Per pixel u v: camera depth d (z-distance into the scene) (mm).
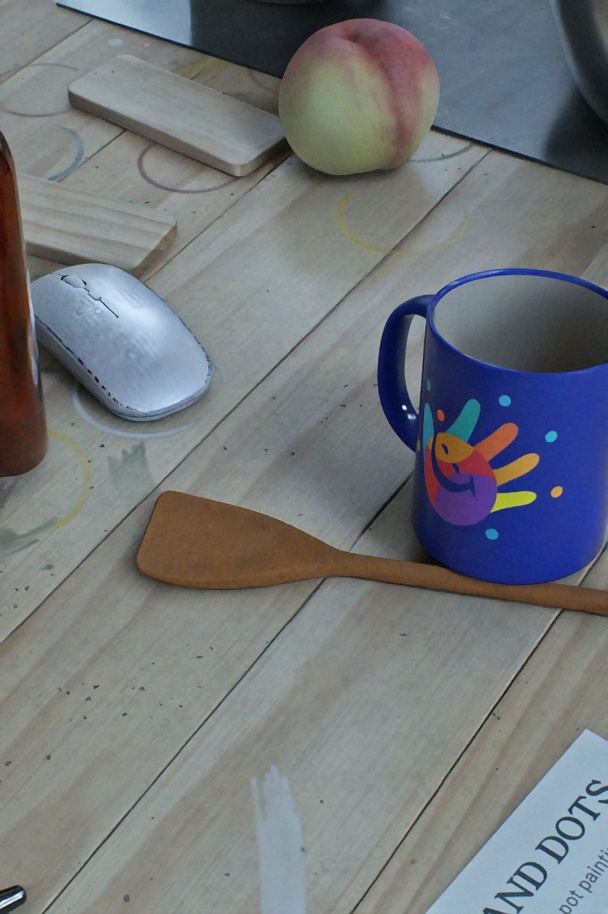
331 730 663
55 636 697
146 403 786
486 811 636
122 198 923
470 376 658
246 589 717
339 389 810
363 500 755
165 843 625
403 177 939
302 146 911
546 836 627
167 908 606
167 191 928
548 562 699
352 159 909
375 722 666
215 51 1030
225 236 898
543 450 666
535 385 649
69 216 895
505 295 717
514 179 938
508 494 679
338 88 889
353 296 862
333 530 742
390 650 693
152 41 1044
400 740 660
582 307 710
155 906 606
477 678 682
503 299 717
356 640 697
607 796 640
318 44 902
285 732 662
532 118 978
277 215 912
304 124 901
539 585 707
